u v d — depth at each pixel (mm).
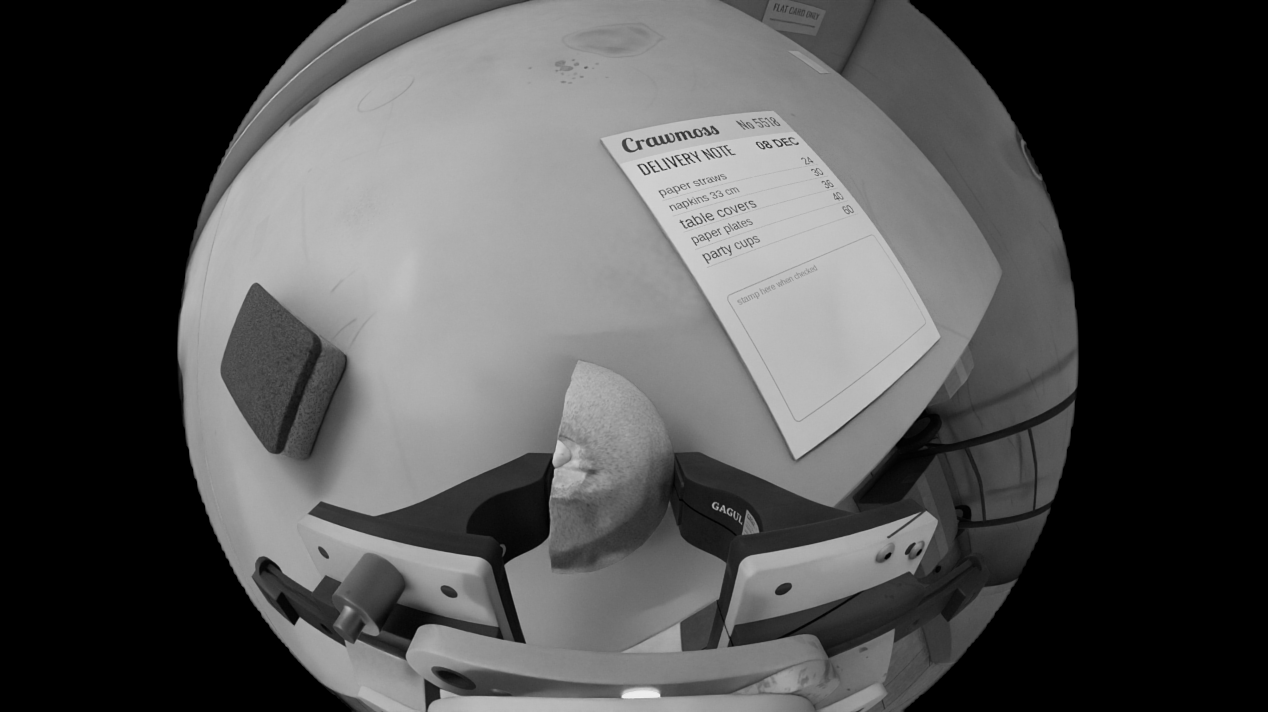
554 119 218
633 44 265
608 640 129
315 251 175
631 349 171
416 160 201
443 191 193
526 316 172
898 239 214
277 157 207
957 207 248
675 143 213
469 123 214
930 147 635
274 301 130
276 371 119
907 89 577
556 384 164
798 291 186
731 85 251
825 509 77
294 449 124
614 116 222
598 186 200
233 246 172
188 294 148
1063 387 375
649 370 169
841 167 231
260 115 165
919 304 194
